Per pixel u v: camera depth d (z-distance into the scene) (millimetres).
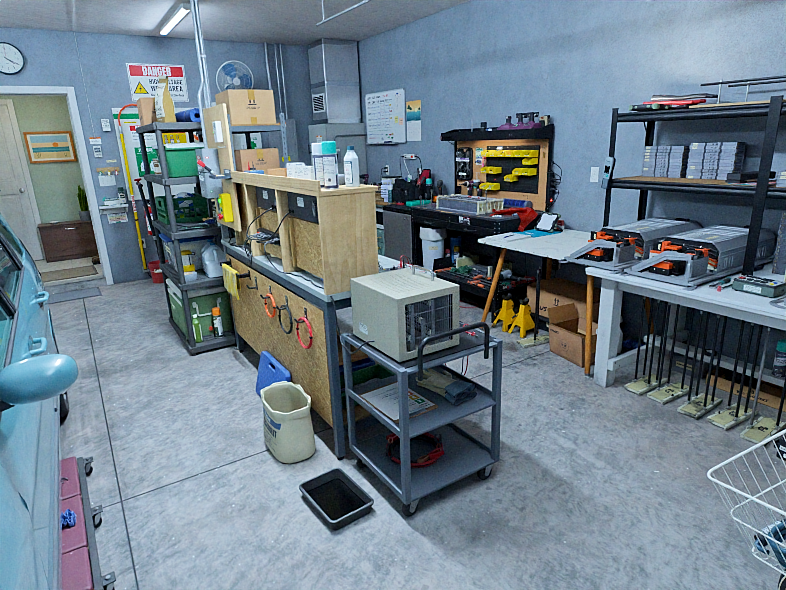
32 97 6676
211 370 3668
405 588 1832
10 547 978
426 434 2520
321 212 2186
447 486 2358
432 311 2071
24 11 4545
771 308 2265
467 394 2275
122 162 5868
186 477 2493
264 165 3919
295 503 2285
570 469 2443
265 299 3050
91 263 6802
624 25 3571
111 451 2730
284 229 2649
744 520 2086
